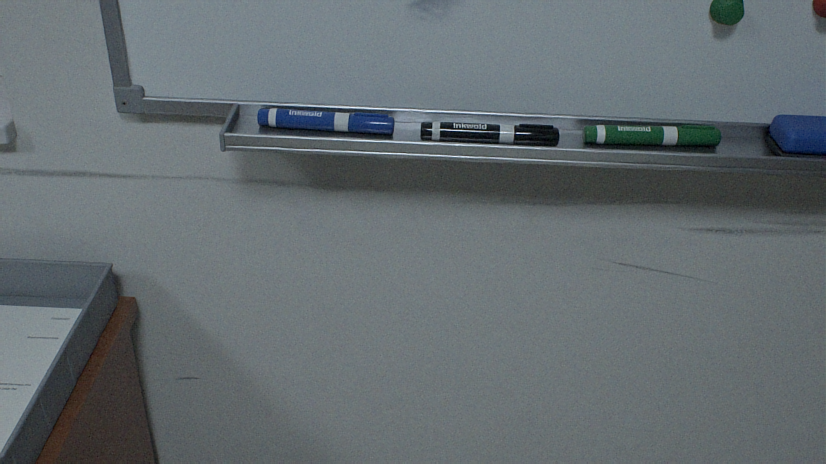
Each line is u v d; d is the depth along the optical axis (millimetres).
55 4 772
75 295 920
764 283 926
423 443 1082
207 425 1075
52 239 919
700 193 865
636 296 941
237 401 1049
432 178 863
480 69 781
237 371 1021
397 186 870
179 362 1015
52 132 846
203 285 949
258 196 881
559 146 776
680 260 912
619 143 777
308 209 888
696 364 995
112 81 813
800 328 960
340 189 874
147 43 776
